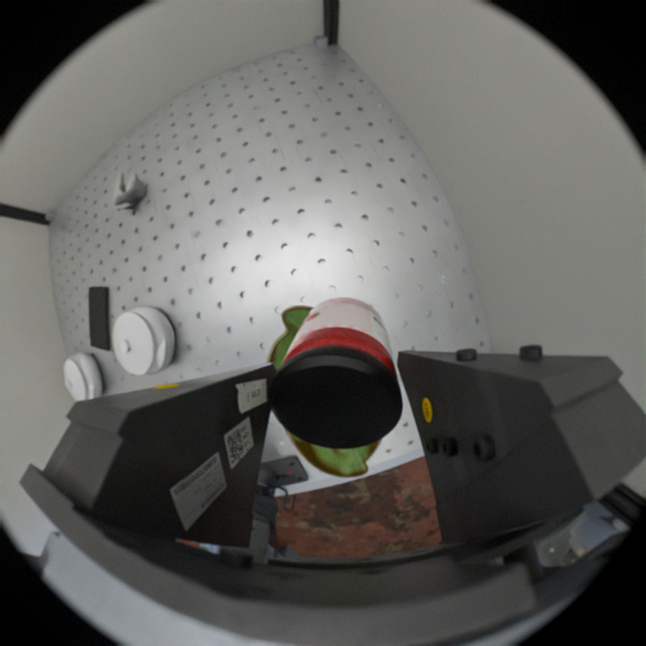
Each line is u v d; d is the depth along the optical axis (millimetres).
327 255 364
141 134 328
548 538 445
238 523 54
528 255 212
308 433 107
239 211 360
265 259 369
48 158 204
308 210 354
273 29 210
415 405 86
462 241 348
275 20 186
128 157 340
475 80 123
